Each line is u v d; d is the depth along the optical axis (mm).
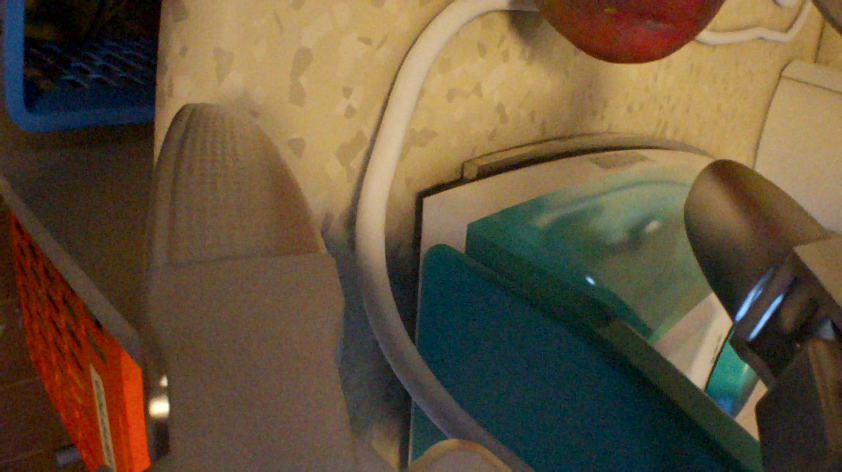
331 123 148
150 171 488
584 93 224
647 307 306
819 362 92
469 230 152
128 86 607
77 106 520
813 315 115
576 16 142
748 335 118
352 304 174
